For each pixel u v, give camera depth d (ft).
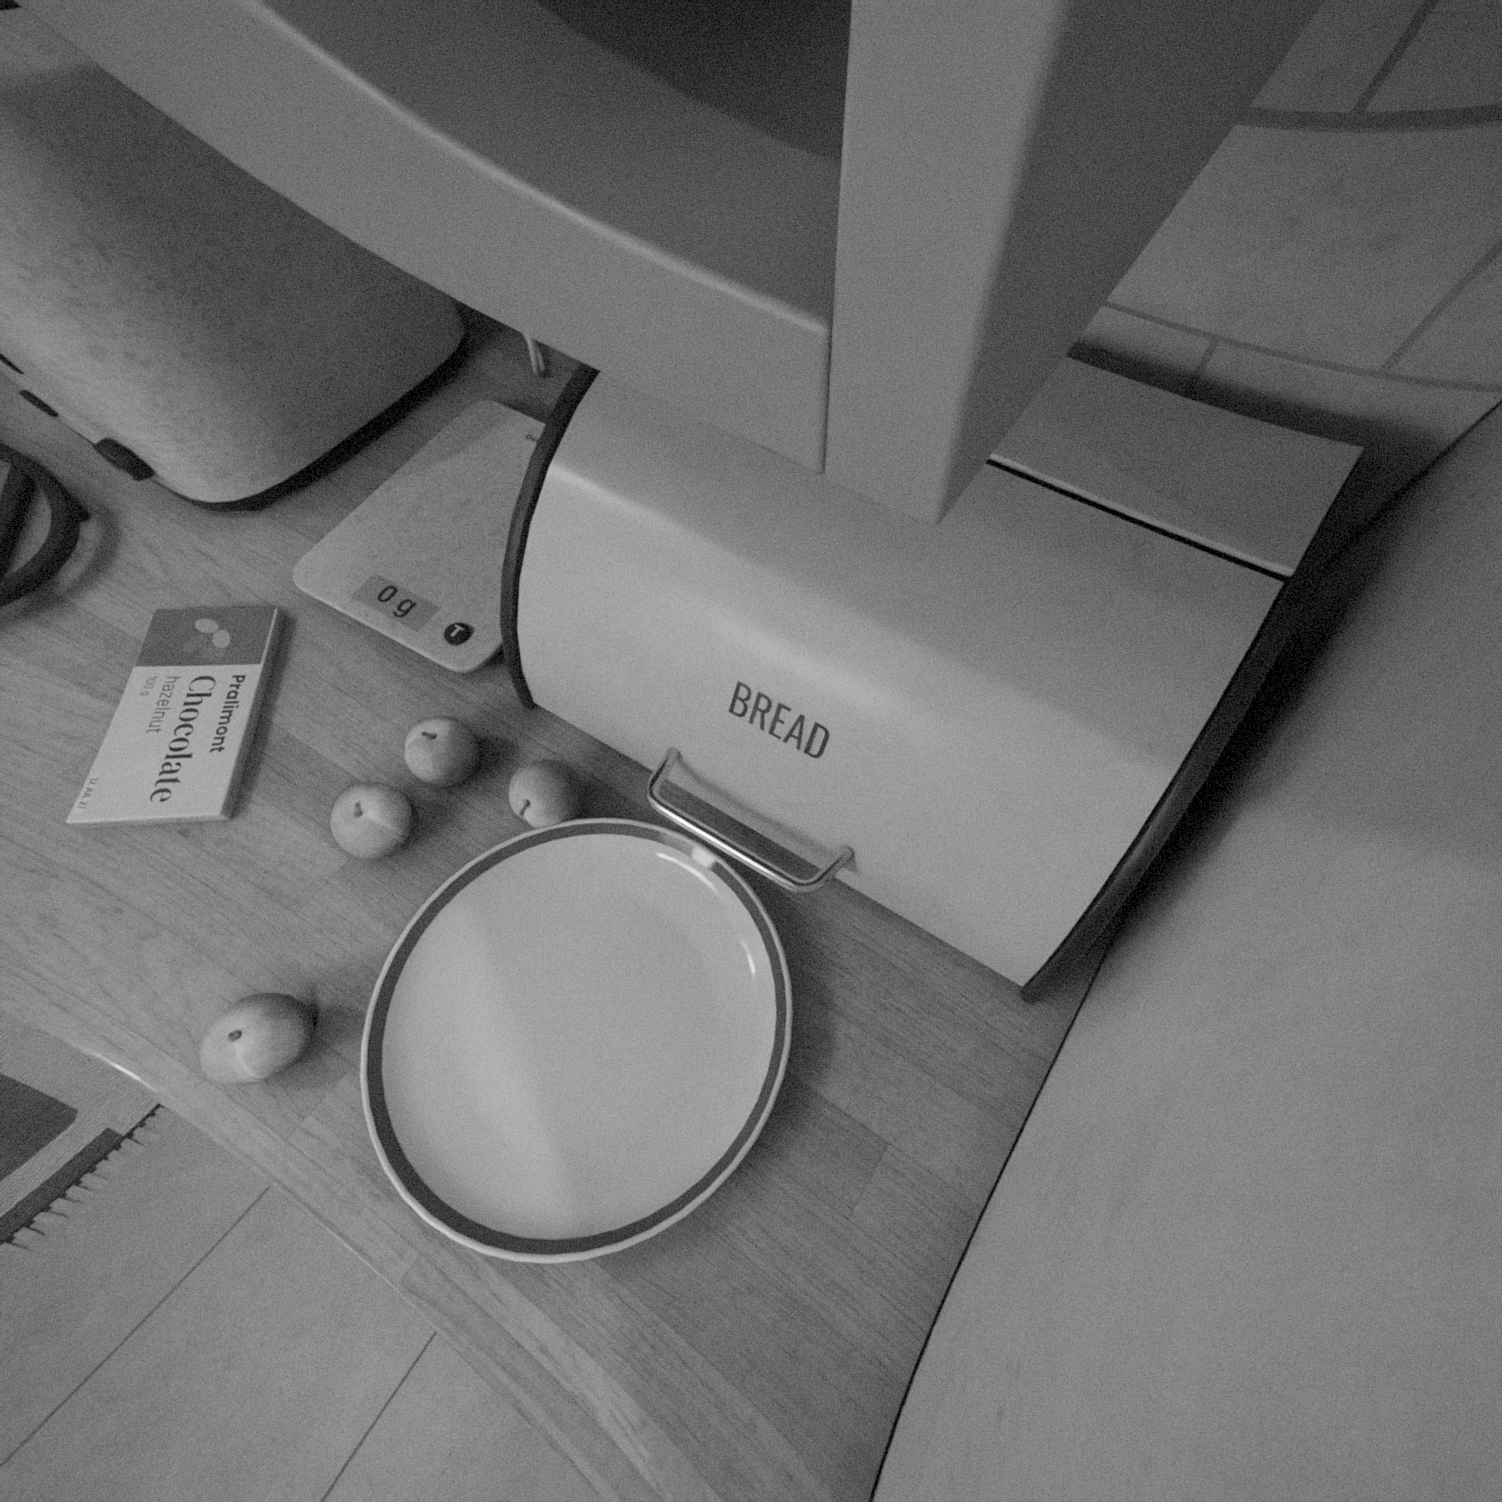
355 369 2.088
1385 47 1.253
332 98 0.379
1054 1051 1.509
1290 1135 0.646
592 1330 1.332
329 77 0.372
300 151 0.416
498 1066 1.489
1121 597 1.250
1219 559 1.259
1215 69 0.366
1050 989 1.450
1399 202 1.319
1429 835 0.710
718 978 1.553
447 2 0.385
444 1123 1.438
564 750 1.800
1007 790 1.297
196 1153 4.228
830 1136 1.449
